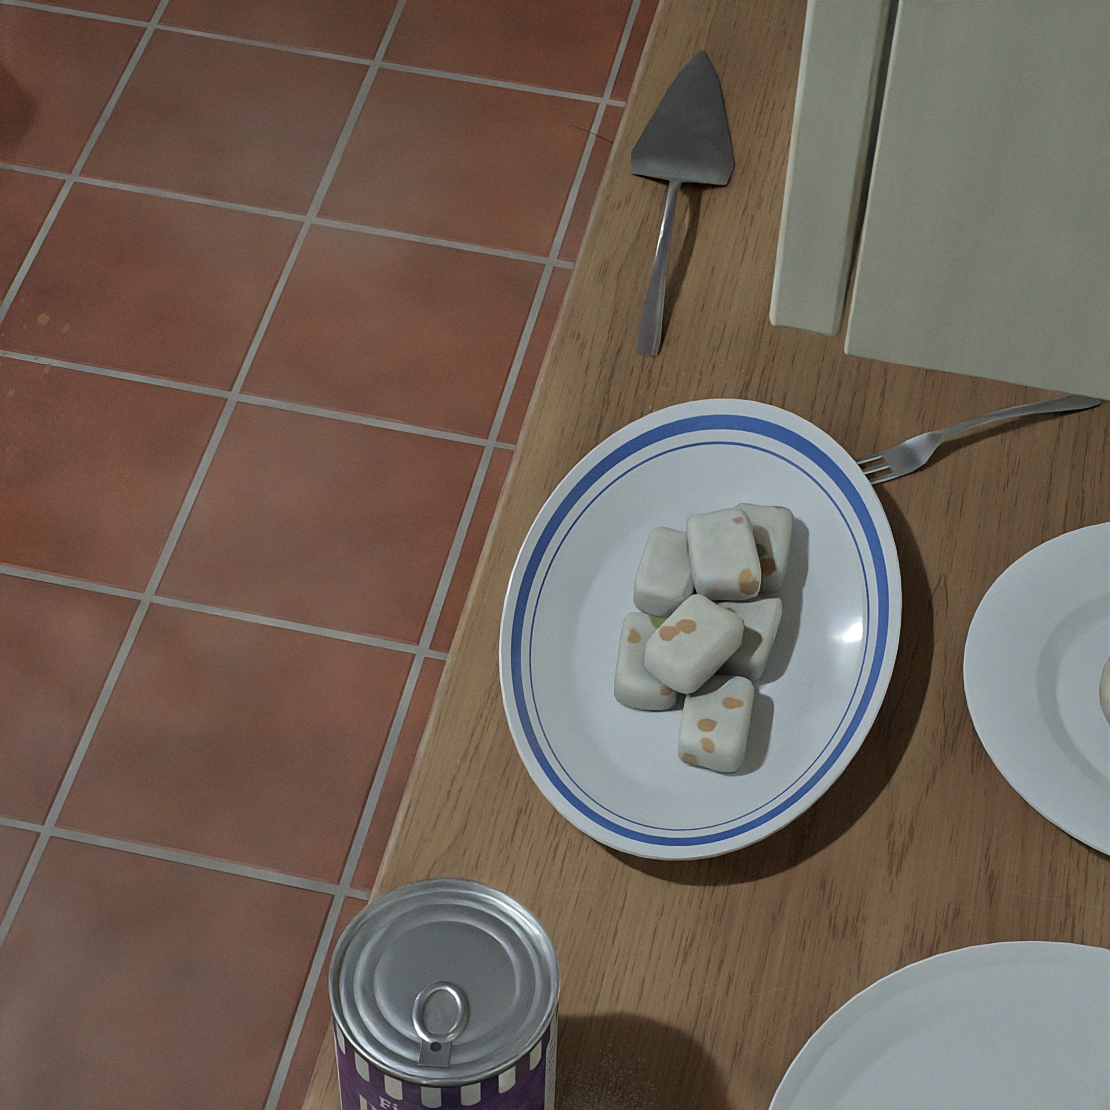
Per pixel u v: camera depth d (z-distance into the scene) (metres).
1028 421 1.253
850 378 1.270
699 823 1.078
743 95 1.408
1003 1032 1.026
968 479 1.228
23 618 2.233
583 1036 1.028
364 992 0.913
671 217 1.311
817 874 1.080
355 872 2.071
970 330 0.610
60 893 2.053
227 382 2.422
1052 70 0.546
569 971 1.048
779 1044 1.028
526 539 1.162
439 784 1.106
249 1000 1.993
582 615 1.160
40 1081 1.944
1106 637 1.158
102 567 2.272
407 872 1.077
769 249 1.329
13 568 2.272
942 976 1.033
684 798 1.094
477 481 2.350
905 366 1.276
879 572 1.161
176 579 2.265
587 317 1.294
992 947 1.036
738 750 1.092
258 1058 1.960
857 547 1.176
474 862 1.081
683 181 1.338
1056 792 1.091
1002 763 1.096
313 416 2.396
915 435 1.246
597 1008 1.037
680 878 1.078
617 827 1.068
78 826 2.094
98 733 2.155
